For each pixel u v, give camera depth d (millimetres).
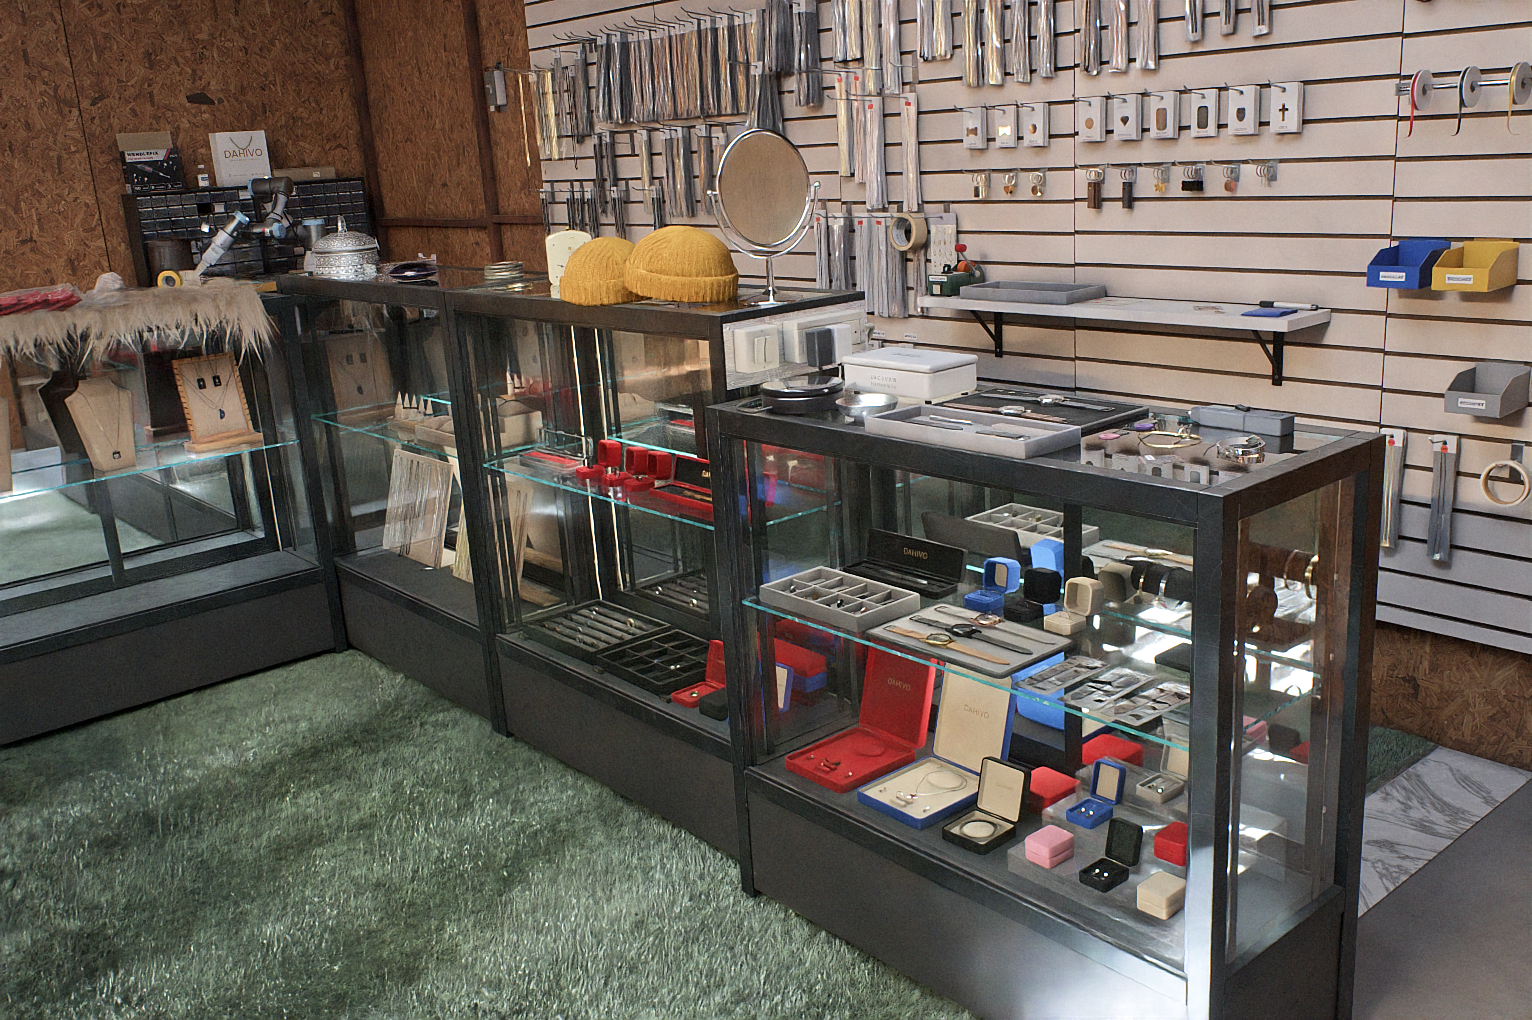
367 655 4013
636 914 2582
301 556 4087
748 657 2485
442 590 3695
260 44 5952
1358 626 1916
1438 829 2692
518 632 3335
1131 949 1901
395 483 4090
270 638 3893
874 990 2308
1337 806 2005
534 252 5461
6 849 2977
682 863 2753
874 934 2340
